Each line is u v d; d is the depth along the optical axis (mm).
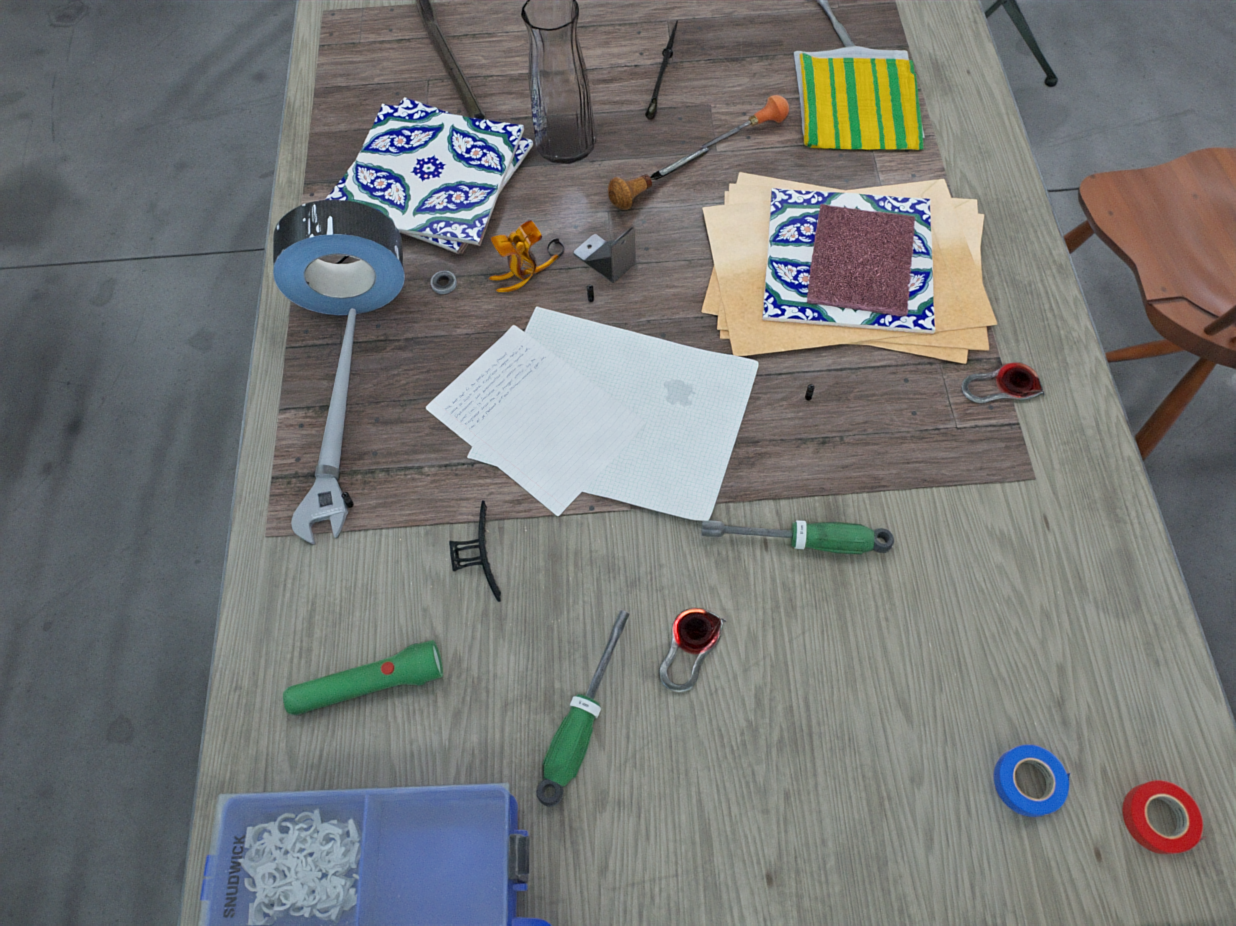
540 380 1099
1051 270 1151
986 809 879
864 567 988
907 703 924
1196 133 2300
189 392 2055
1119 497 1015
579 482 1038
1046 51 2441
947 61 1317
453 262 1182
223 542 1894
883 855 864
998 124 1261
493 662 955
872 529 1007
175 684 1767
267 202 2293
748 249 1167
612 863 868
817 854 866
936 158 1235
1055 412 1064
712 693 935
